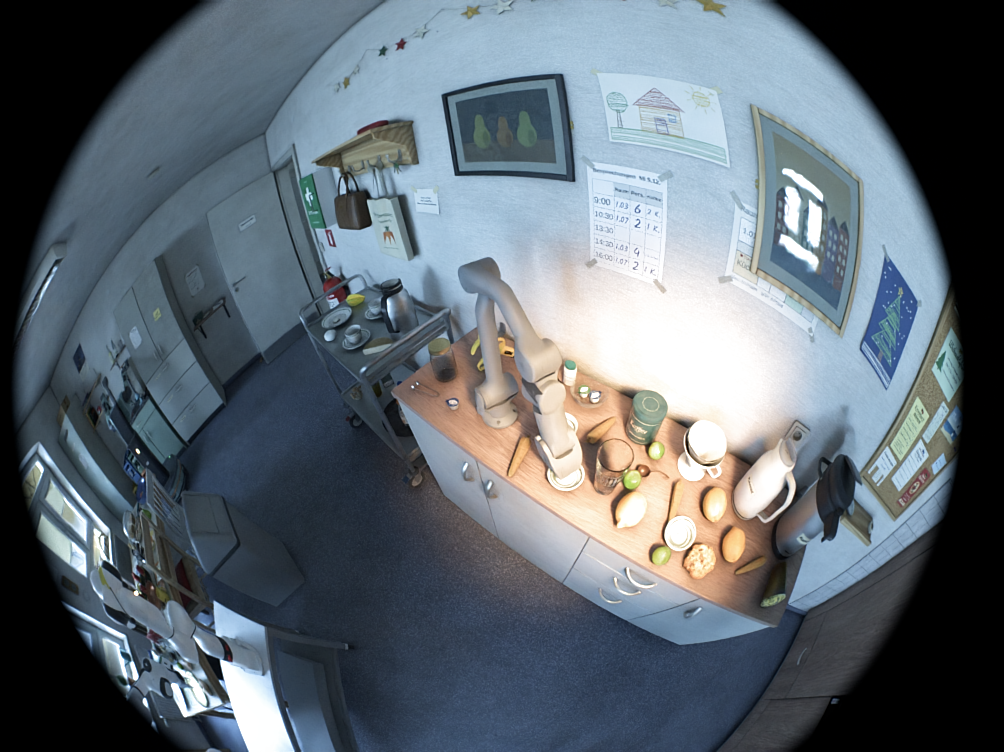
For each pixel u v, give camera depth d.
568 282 0.908
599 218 0.698
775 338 0.493
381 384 2.029
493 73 0.528
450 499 1.638
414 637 1.166
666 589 0.608
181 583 0.716
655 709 0.579
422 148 0.904
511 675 0.980
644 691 0.721
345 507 1.746
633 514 0.646
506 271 1.058
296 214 2.519
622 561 0.682
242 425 2.350
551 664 1.000
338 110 0.976
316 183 1.351
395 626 1.211
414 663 1.048
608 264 0.771
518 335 0.605
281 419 2.343
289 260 2.720
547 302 1.019
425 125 0.814
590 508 0.742
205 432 2.344
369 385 1.216
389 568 1.462
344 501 1.776
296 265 2.820
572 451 0.724
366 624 1.208
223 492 1.815
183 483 1.744
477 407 0.988
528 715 0.768
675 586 0.566
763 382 0.577
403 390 1.118
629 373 0.944
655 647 0.923
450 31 0.418
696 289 0.620
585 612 1.185
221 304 2.254
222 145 1.162
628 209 0.624
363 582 1.397
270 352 2.947
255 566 1.036
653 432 0.798
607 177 0.601
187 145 0.557
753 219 0.387
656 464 0.792
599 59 0.338
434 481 1.838
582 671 0.935
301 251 2.795
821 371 0.388
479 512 1.360
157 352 1.586
